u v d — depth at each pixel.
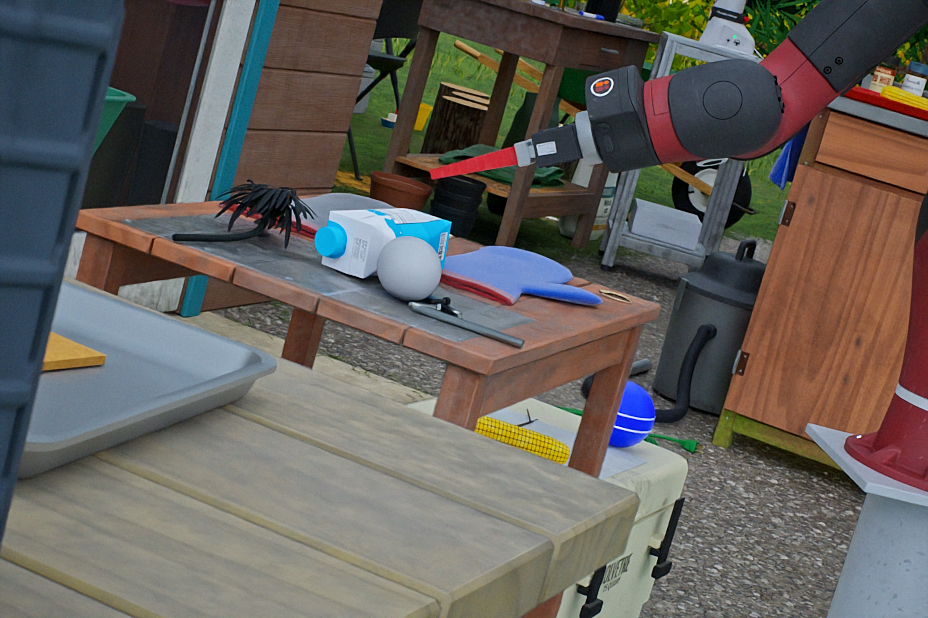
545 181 7.224
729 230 9.595
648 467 2.872
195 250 1.930
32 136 0.560
